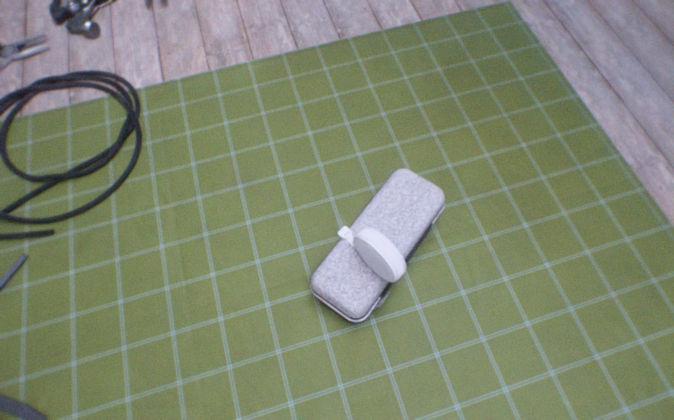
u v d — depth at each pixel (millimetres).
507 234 451
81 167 492
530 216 460
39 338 411
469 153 497
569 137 505
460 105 529
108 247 452
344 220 462
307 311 418
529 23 593
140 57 577
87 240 456
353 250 399
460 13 603
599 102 528
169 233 458
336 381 389
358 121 521
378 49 574
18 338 411
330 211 467
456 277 431
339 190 478
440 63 561
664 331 403
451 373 390
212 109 533
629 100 529
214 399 384
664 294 419
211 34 594
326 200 473
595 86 540
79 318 419
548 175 482
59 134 521
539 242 446
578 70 553
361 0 620
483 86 542
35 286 434
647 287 422
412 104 531
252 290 429
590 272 430
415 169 489
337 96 539
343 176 486
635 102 527
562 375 388
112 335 411
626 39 576
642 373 387
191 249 450
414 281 430
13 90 555
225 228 460
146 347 405
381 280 387
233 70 562
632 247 442
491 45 574
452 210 465
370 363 396
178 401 384
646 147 497
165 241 454
